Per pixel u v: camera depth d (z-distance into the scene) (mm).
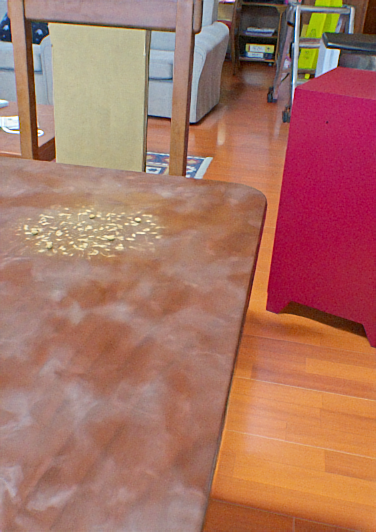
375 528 1033
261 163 2911
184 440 286
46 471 266
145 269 443
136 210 547
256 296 1741
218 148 3120
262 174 2758
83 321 377
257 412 1289
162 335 366
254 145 3197
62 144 1046
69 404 306
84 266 444
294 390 1361
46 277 426
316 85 1331
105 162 1031
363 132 1259
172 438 287
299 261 1519
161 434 289
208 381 327
